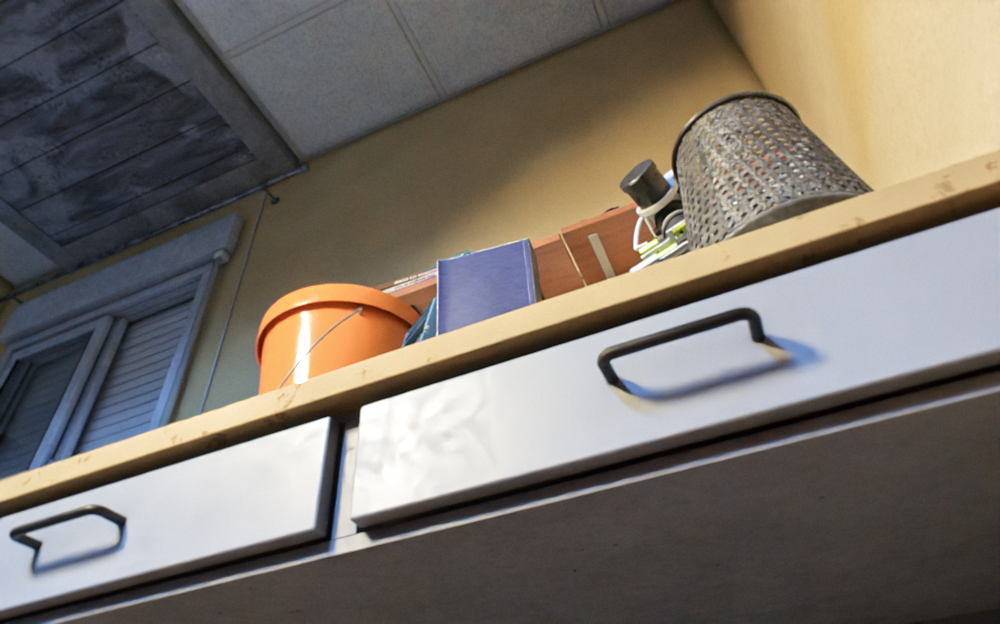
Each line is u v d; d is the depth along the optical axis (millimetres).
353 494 550
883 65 920
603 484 485
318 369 869
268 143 2423
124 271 2511
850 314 467
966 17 675
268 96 2347
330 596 607
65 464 723
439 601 628
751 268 522
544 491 501
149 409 2123
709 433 466
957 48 712
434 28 2200
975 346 419
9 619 678
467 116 2264
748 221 604
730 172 667
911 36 808
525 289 719
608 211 1433
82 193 2549
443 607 640
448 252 1850
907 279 466
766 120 702
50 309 2572
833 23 1060
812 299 487
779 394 452
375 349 908
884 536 568
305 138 2477
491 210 1887
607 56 2136
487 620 673
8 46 2127
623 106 1935
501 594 623
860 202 507
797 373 456
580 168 1839
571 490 492
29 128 2340
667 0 2168
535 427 518
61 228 2666
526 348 580
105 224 2662
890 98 933
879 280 474
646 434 475
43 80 2214
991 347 414
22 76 2201
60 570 640
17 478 744
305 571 564
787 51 1385
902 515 539
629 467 485
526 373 554
